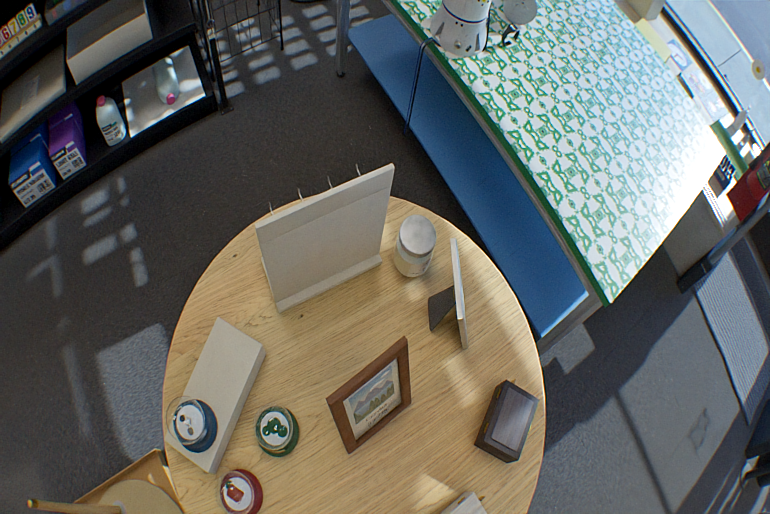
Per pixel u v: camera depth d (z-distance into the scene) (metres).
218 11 2.445
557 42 1.483
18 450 1.358
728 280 2.021
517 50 1.430
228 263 1.014
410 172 2.075
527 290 1.634
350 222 0.856
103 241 1.807
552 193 1.203
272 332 0.961
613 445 1.635
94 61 1.497
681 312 1.915
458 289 0.835
